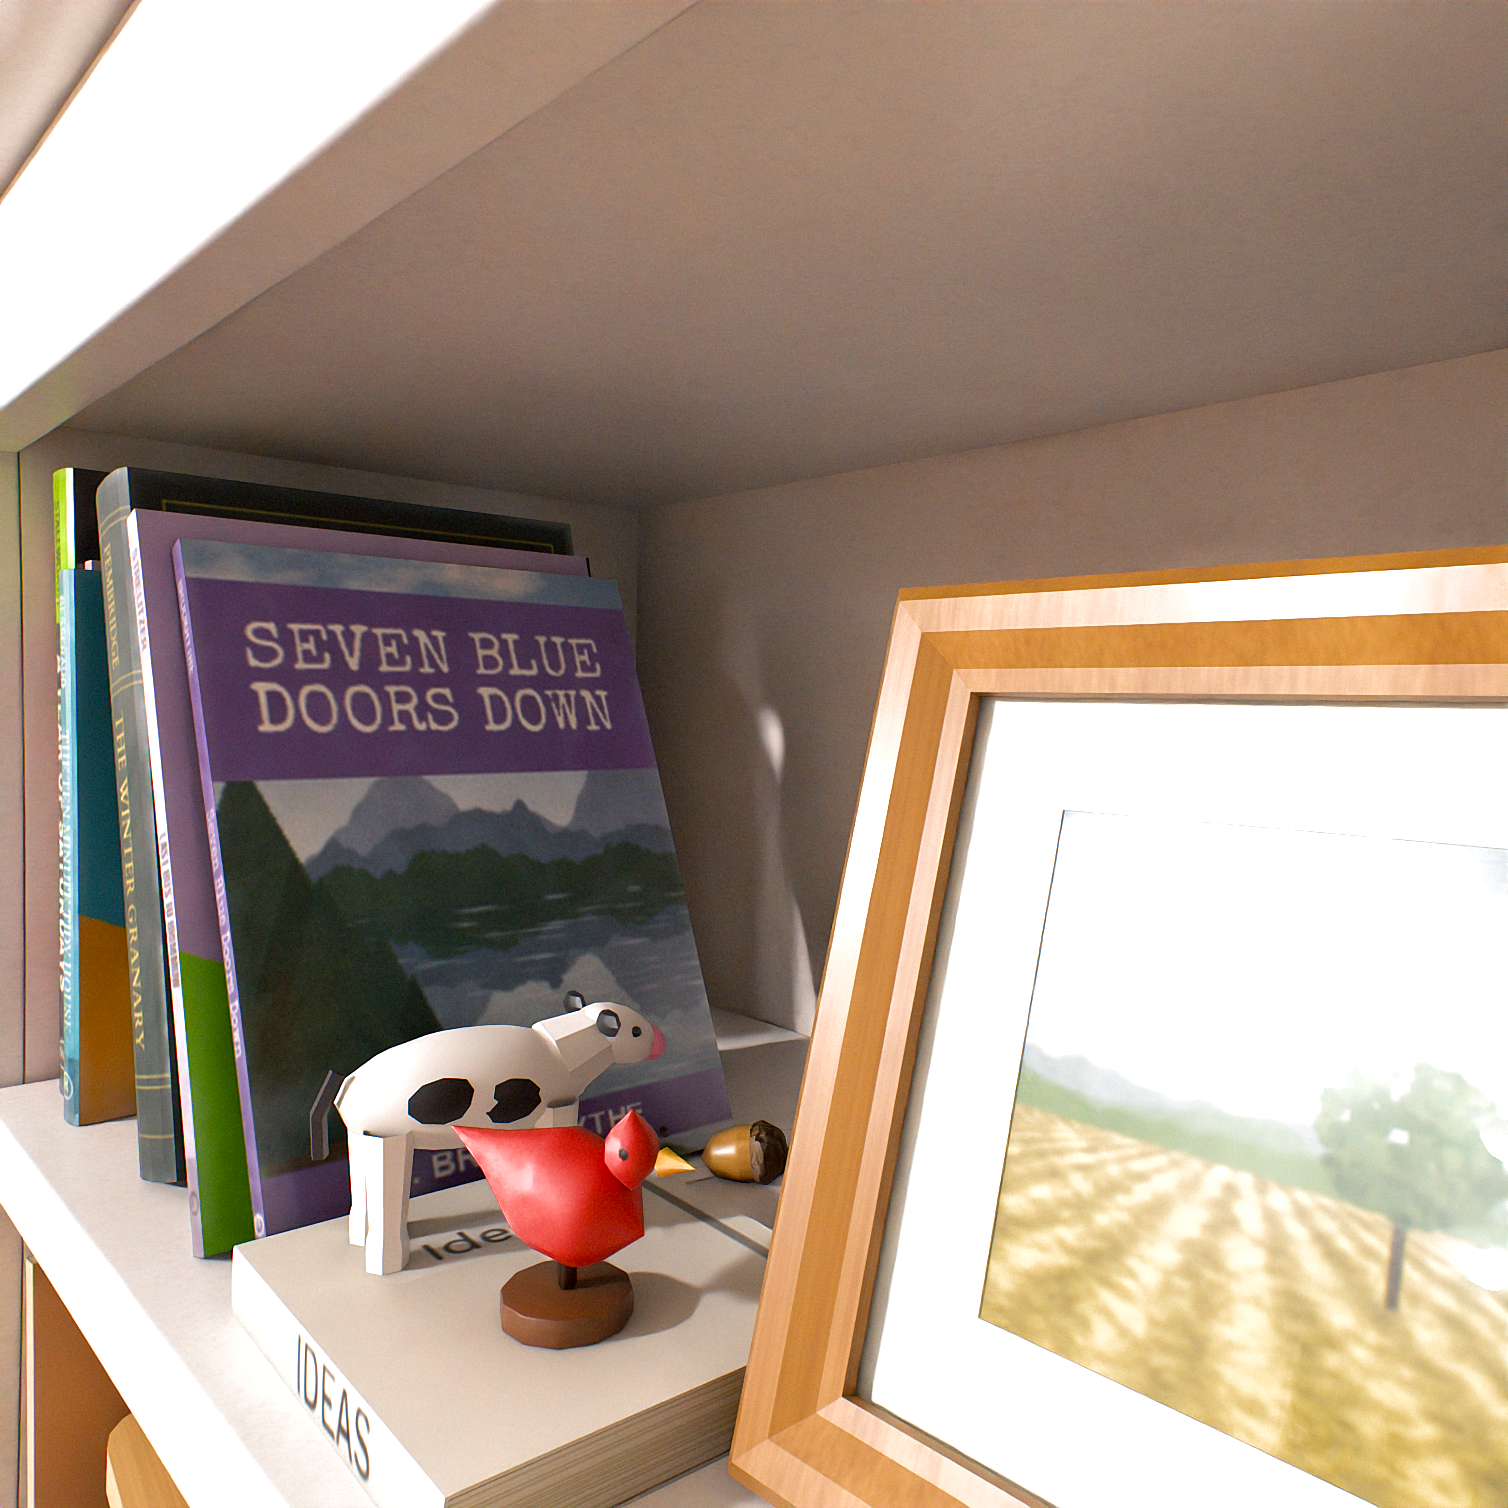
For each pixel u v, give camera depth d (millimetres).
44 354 331
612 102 200
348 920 342
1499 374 332
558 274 280
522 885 380
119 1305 300
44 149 323
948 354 339
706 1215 309
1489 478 334
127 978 421
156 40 250
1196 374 357
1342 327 312
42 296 330
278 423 443
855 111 201
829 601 525
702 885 595
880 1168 223
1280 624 191
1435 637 176
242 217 221
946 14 173
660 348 337
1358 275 275
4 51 288
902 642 243
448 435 456
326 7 187
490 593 409
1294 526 373
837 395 386
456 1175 338
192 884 334
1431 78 191
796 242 258
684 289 289
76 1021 412
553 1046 301
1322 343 326
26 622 454
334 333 331
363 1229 290
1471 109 200
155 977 358
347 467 526
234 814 332
